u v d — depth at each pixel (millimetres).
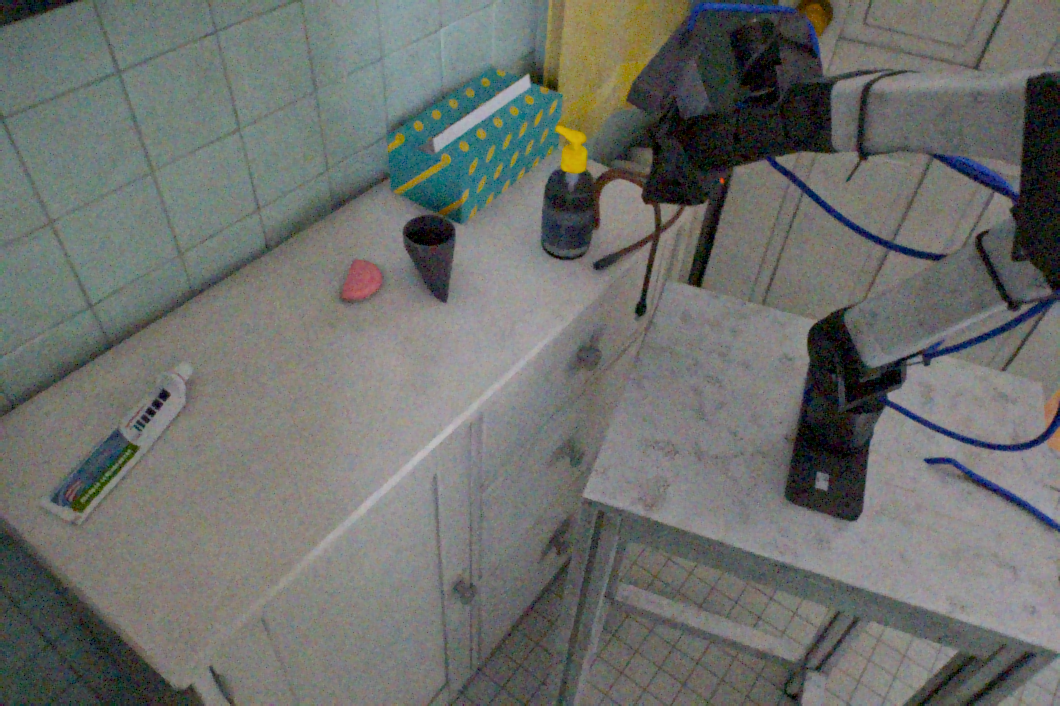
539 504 1263
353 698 1040
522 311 961
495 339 927
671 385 865
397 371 885
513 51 1257
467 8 1122
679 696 1510
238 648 733
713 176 842
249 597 702
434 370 890
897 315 676
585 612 925
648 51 1409
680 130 804
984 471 816
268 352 891
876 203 1545
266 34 878
